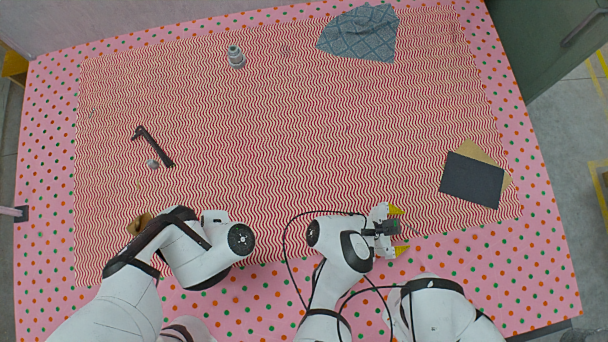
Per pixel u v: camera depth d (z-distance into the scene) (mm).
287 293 992
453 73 1176
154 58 1196
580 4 1006
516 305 975
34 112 1148
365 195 1065
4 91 2045
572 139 1983
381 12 1241
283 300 987
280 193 1067
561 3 1092
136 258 500
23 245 1022
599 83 2091
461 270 1005
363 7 1246
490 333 609
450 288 641
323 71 1176
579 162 1944
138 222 1017
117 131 1124
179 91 1160
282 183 1075
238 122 1129
